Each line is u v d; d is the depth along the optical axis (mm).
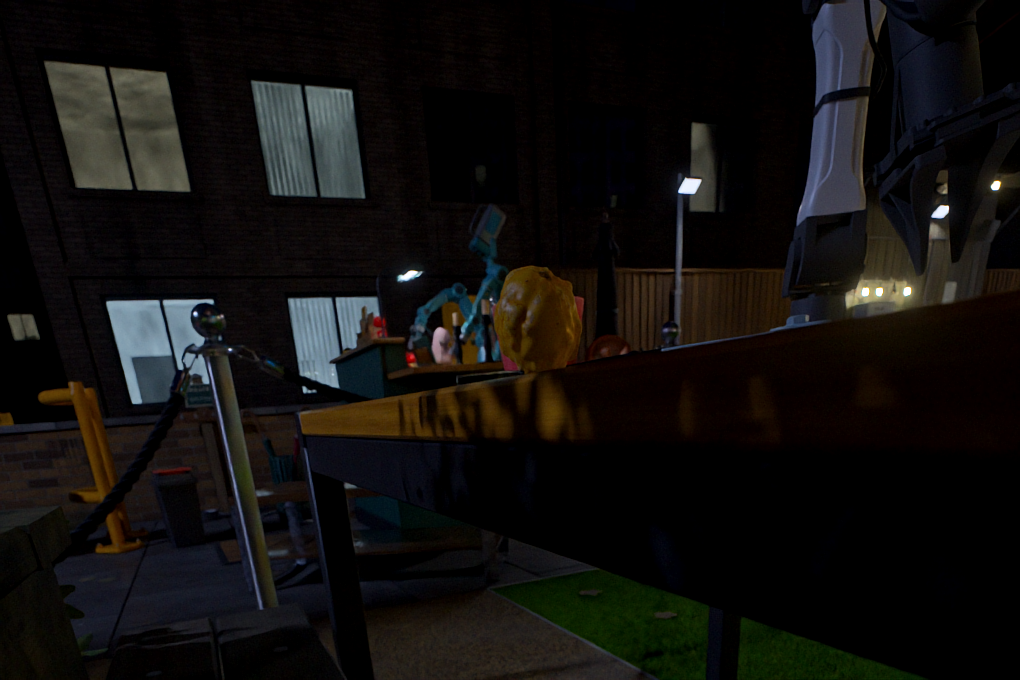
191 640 979
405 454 511
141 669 874
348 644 1072
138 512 6008
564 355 472
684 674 1897
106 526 5927
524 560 3391
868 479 160
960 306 132
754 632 2164
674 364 208
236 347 1454
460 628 2413
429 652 2197
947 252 8620
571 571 3098
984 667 144
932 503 147
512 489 346
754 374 180
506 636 2292
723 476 204
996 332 125
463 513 421
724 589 214
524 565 3285
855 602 170
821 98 742
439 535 3299
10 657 643
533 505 328
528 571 3175
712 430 199
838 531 171
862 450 157
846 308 8262
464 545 3010
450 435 402
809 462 176
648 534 246
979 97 513
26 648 697
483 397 346
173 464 6000
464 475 405
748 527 199
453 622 2488
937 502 146
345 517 1007
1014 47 3065
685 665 1941
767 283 7856
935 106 532
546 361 471
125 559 4277
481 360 4397
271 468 5022
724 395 191
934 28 516
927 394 139
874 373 149
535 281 442
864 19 701
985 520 138
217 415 1501
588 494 278
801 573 184
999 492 134
